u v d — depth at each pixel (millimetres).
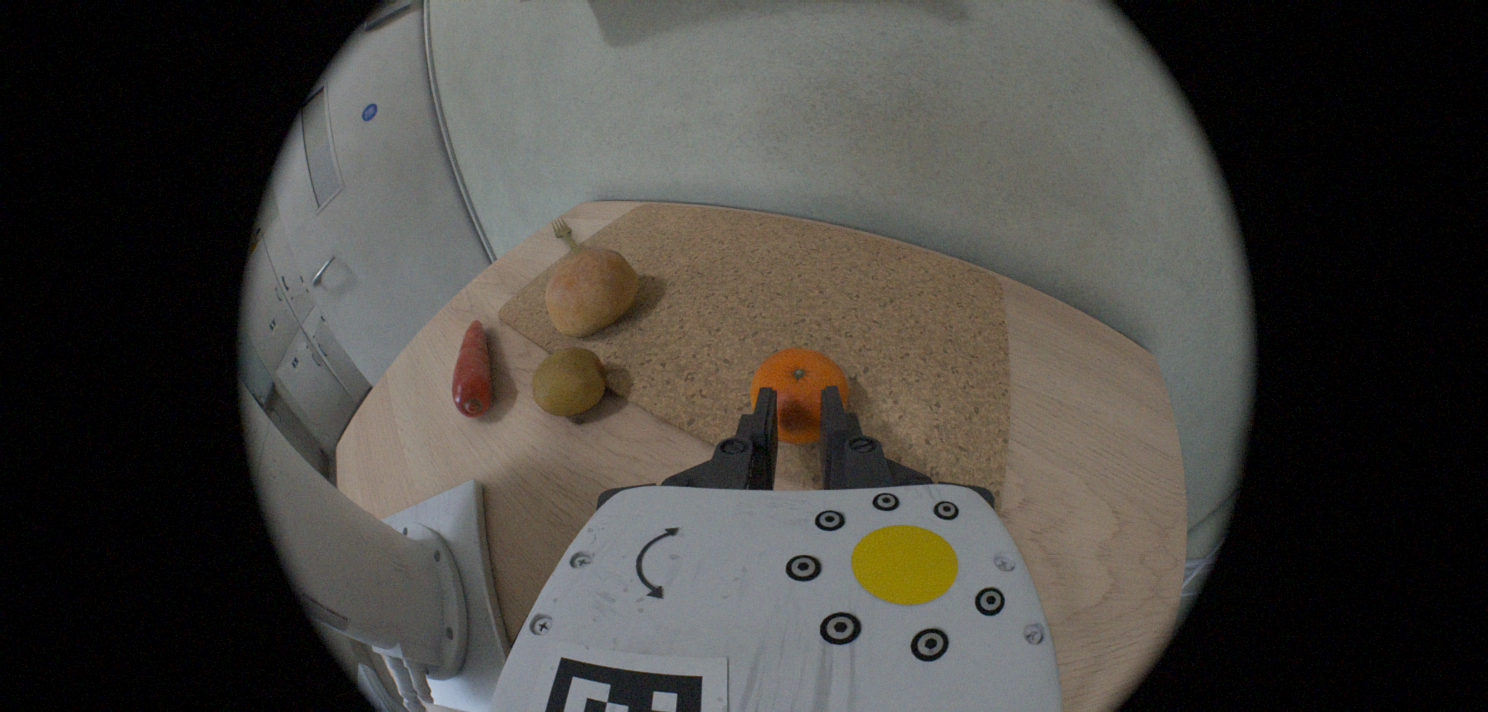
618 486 180
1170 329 152
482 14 254
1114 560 82
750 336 248
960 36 153
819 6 196
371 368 711
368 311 656
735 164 403
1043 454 155
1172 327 148
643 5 246
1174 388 168
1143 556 66
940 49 177
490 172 712
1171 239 105
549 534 157
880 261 304
